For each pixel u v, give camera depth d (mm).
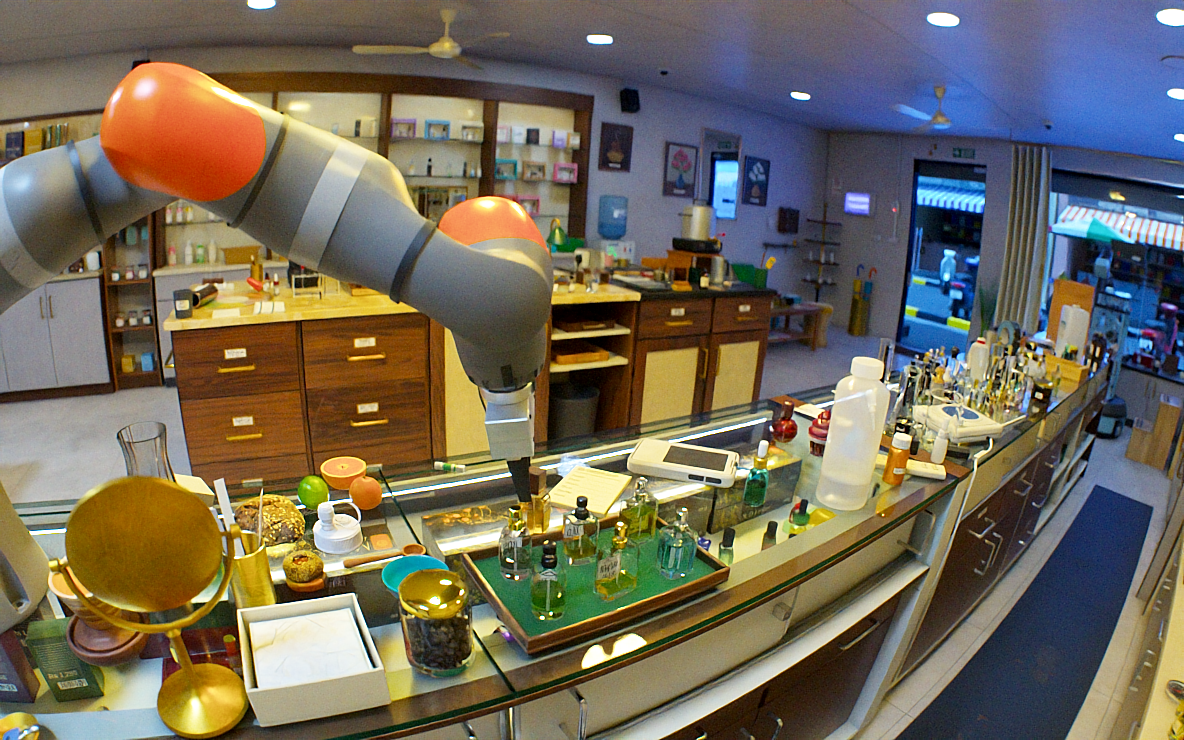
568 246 5056
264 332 1882
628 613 633
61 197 391
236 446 1900
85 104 2959
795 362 5373
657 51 4214
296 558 637
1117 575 1796
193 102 394
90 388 3167
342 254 526
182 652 389
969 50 2751
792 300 5673
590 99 4936
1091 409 2346
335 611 545
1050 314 2801
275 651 465
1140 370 3596
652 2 3051
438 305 549
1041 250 4392
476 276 545
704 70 4702
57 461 2236
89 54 2858
